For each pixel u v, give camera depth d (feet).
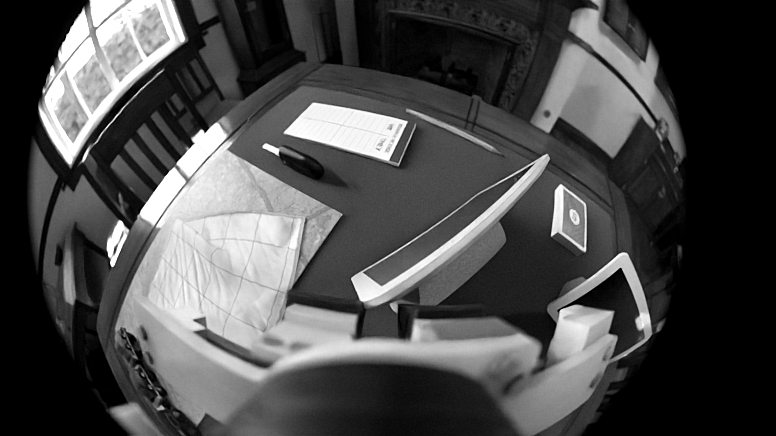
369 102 1.143
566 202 0.629
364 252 0.682
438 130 0.976
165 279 0.621
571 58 2.011
